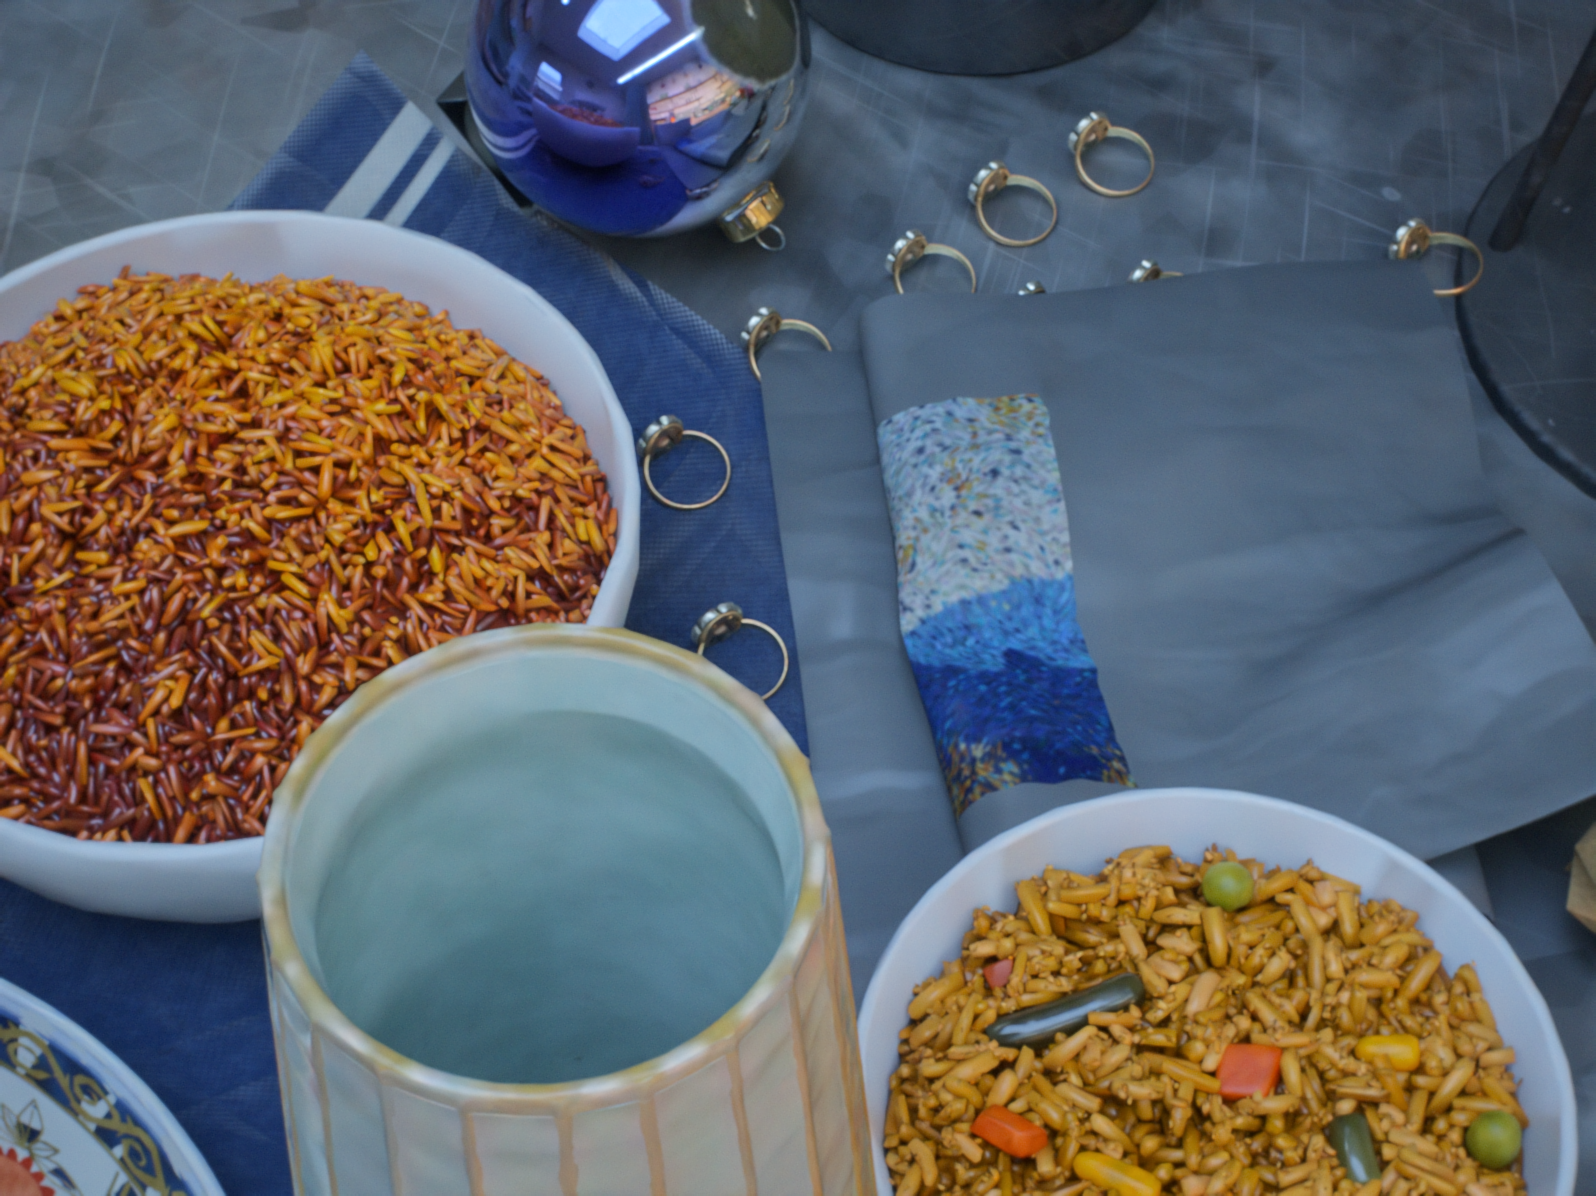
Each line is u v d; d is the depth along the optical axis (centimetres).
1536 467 63.5
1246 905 50.6
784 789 34.5
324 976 33.8
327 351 56.2
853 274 67.3
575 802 38.6
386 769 35.6
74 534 53.9
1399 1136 47.2
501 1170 32.7
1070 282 67.1
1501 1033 48.9
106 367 56.3
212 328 56.8
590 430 58.8
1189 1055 48.1
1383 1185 46.7
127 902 52.0
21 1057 51.7
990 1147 47.7
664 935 41.3
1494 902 56.5
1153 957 49.4
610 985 43.0
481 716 36.0
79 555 53.0
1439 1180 46.7
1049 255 67.6
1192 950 49.4
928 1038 49.1
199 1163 49.5
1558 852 57.2
